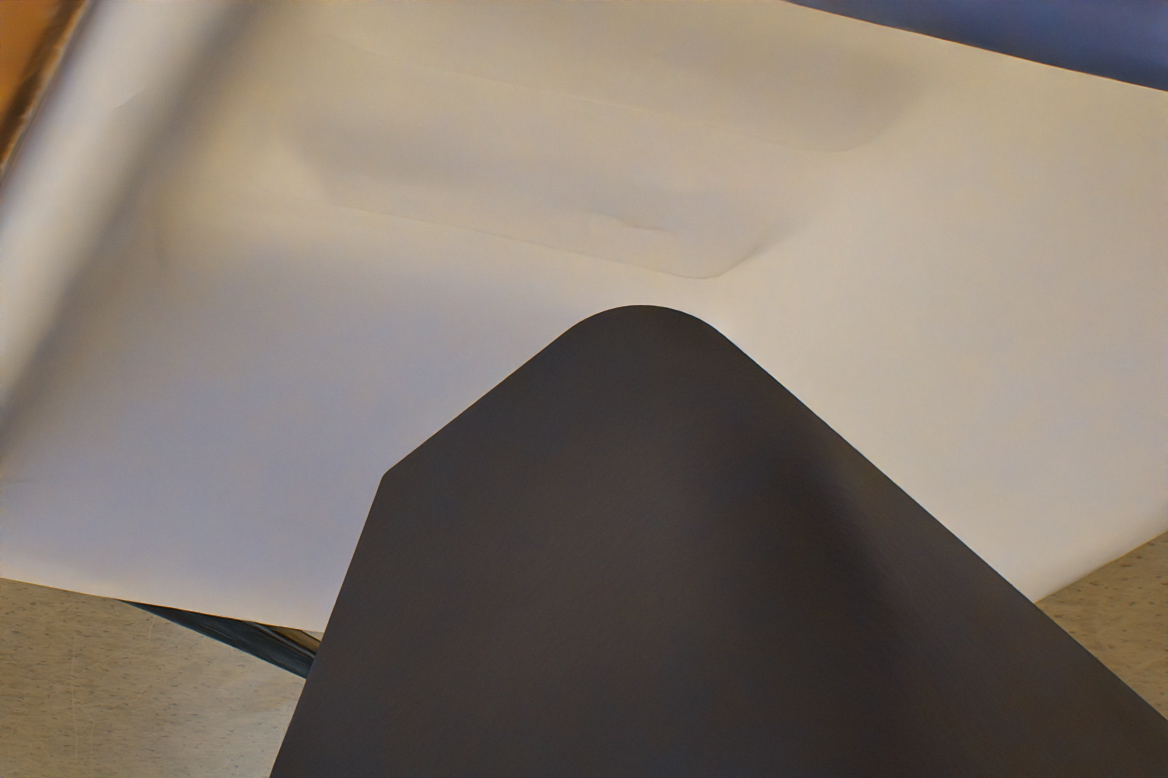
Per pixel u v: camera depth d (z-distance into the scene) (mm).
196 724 461
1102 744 97
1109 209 203
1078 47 152
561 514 104
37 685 449
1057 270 209
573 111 220
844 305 233
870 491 101
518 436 116
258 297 242
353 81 219
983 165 214
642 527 97
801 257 236
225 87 219
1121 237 202
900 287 226
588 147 225
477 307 246
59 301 193
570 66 208
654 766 82
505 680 96
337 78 219
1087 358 208
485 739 93
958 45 207
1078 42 152
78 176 174
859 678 83
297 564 244
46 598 411
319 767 104
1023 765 87
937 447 226
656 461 101
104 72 164
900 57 208
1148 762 100
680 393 106
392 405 245
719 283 244
